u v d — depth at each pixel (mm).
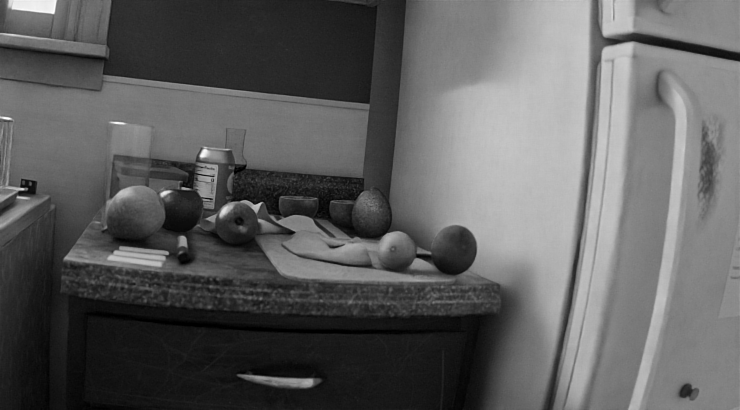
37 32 1344
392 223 1234
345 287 706
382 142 1374
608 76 632
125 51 1319
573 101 692
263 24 1363
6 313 825
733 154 602
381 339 722
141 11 1331
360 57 1384
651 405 500
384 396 716
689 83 599
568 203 671
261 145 1338
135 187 840
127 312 696
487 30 940
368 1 1370
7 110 1273
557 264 668
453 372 730
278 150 1342
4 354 806
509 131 837
